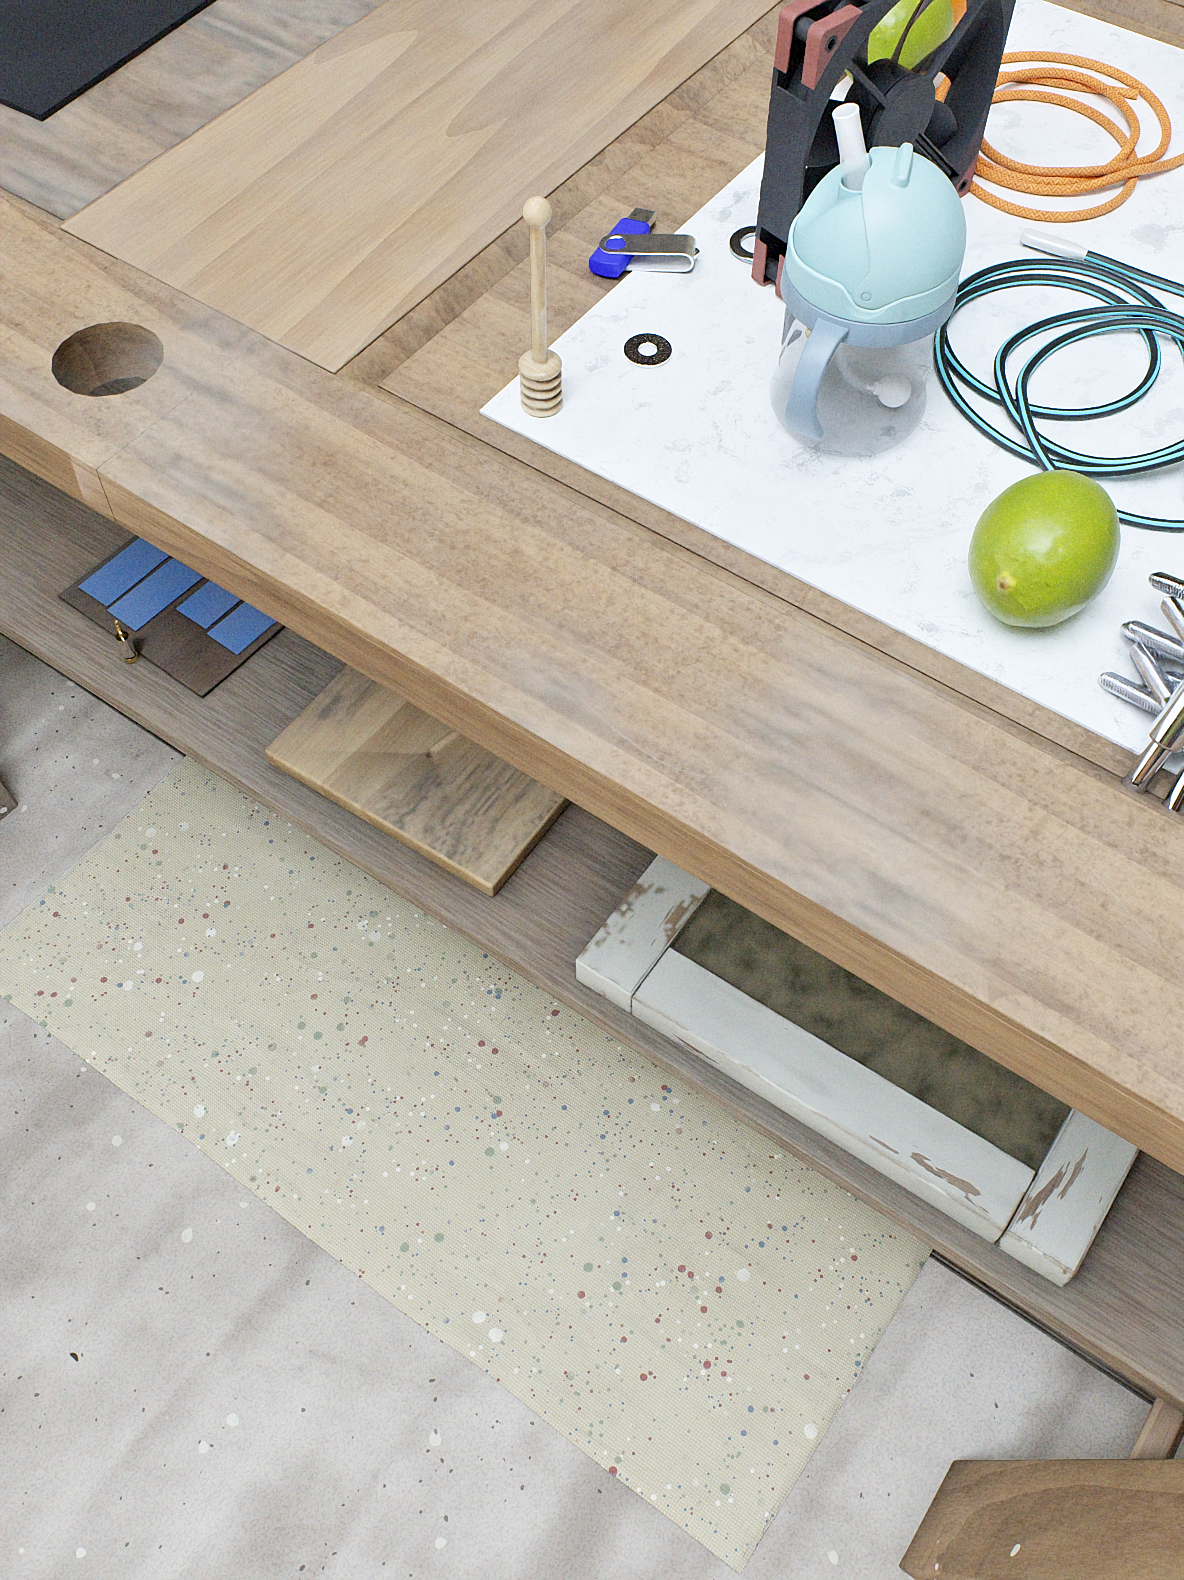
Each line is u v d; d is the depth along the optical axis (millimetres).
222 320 729
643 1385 1152
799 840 564
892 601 640
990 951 538
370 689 1183
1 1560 1088
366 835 1129
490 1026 1318
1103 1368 1164
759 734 592
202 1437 1133
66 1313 1184
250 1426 1137
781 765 583
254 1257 1207
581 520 655
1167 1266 951
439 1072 1294
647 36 865
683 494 675
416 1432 1135
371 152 803
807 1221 1222
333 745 1153
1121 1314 935
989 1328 1176
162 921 1376
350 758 1146
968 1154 960
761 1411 1142
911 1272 1199
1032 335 734
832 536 661
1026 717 608
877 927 544
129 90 853
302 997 1334
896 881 555
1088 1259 954
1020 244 772
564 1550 1090
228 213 775
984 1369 1159
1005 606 601
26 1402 1147
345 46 859
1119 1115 526
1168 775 592
